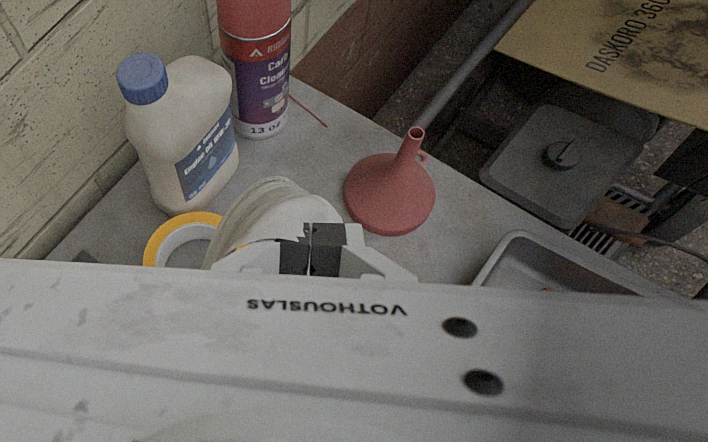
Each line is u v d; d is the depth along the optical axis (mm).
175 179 489
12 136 468
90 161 573
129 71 389
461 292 98
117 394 97
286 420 64
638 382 71
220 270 137
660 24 700
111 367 103
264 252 142
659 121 846
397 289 103
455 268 456
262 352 96
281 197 213
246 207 268
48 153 517
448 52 1283
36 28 405
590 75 712
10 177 503
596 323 82
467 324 87
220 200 567
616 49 710
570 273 398
